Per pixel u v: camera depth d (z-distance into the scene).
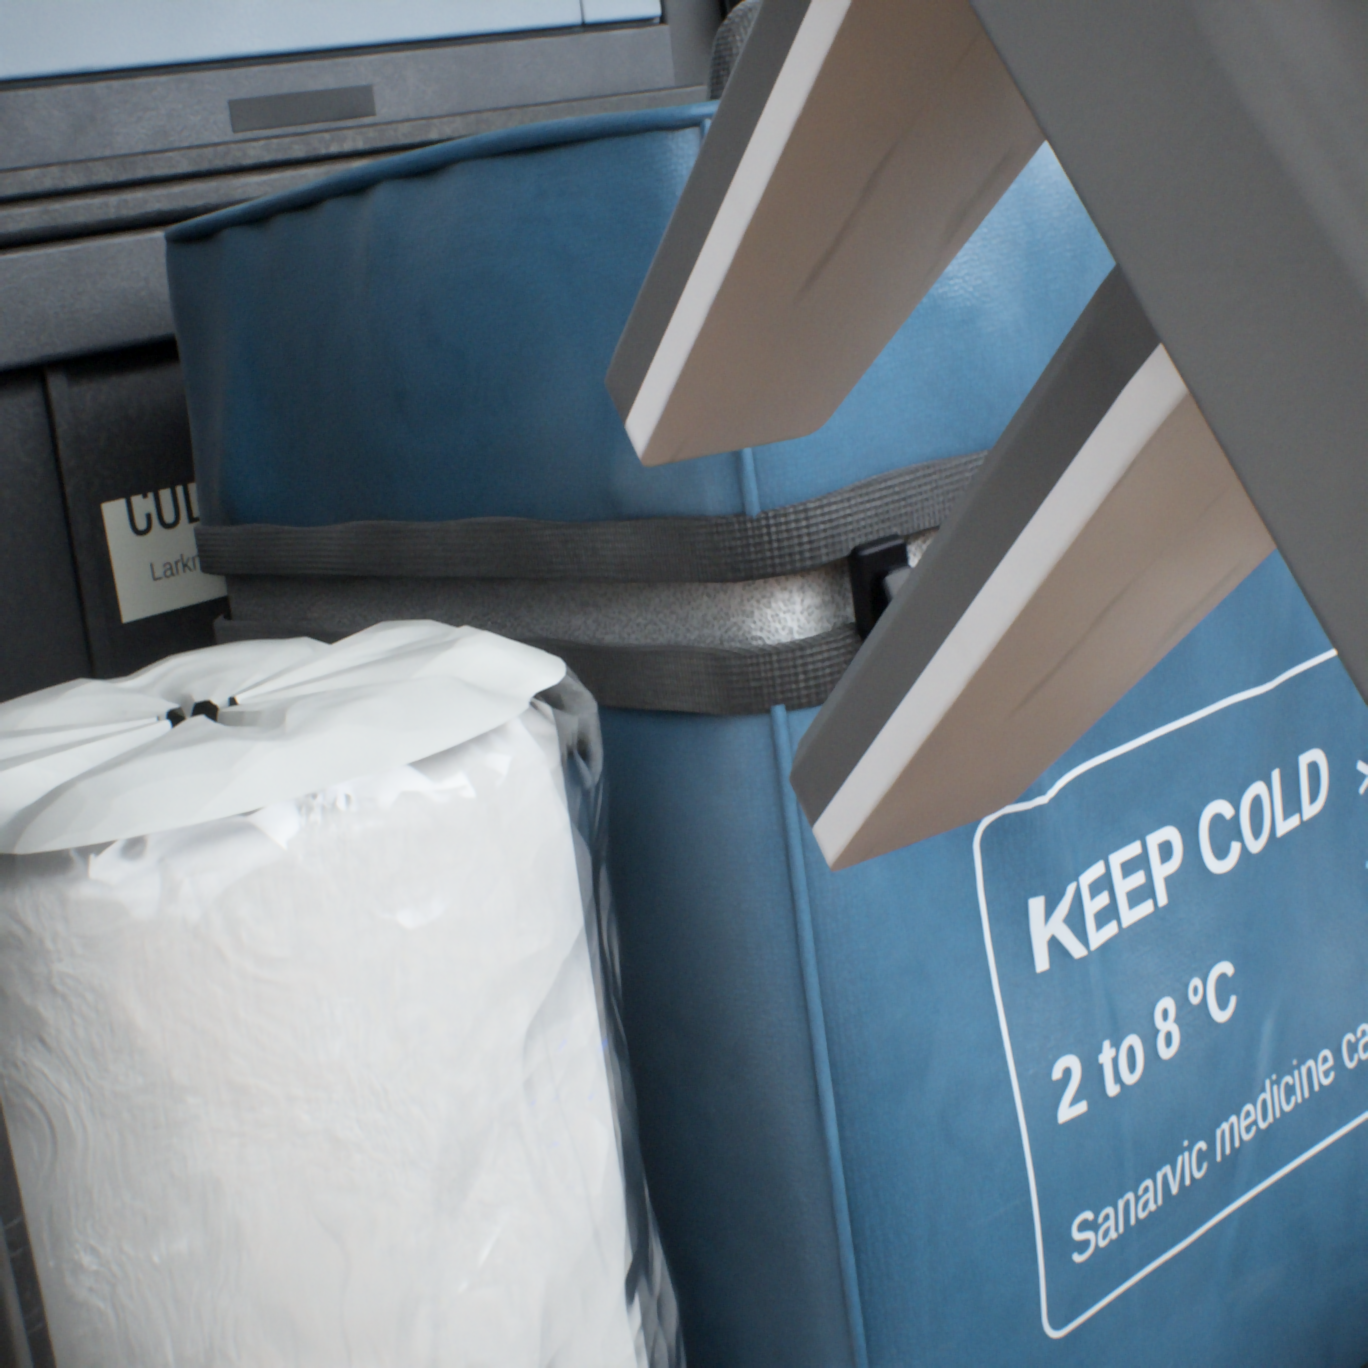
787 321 0.165
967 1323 0.508
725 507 0.469
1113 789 0.543
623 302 0.478
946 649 0.141
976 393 0.497
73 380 0.719
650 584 0.506
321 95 0.769
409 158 0.539
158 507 0.741
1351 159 0.094
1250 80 0.097
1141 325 0.120
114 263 0.713
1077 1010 0.527
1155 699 0.554
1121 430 0.122
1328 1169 0.606
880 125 0.149
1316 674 0.600
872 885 0.485
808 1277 0.500
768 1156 0.499
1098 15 0.104
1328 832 0.610
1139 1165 0.545
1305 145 0.096
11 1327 0.323
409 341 0.546
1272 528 0.101
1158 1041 0.546
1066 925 0.523
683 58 0.943
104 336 0.712
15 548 0.709
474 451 0.535
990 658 0.138
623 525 0.493
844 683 0.154
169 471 0.743
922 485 0.488
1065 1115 0.524
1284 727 0.590
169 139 0.732
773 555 0.468
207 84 0.741
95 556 0.723
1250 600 0.577
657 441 0.170
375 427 0.569
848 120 0.146
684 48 0.943
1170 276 0.103
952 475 0.495
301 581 0.638
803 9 0.139
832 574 0.485
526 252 0.502
